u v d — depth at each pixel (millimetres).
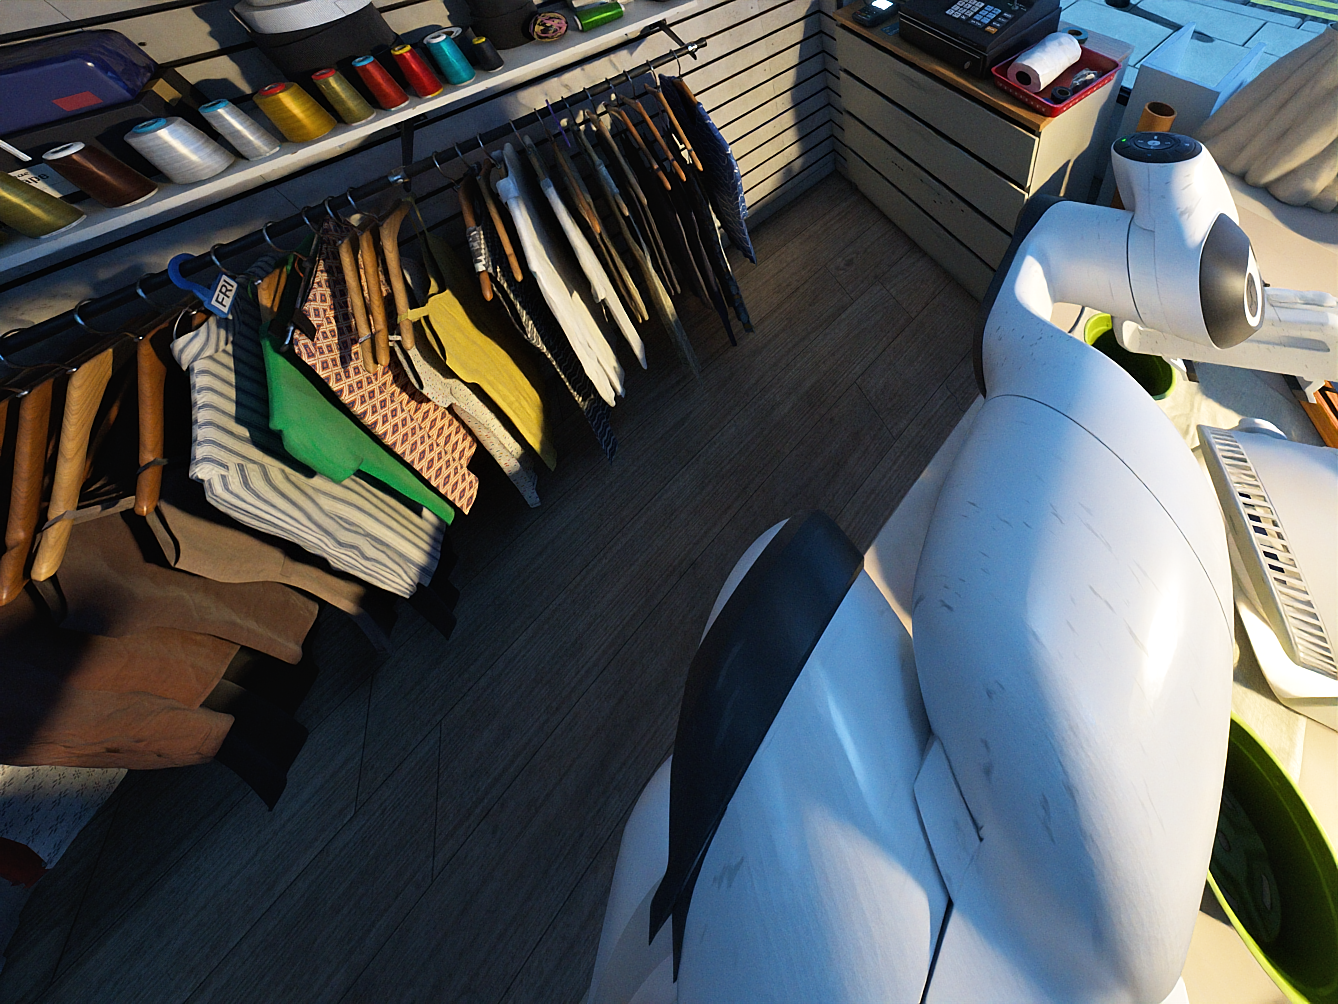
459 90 988
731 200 1343
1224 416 821
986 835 192
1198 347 543
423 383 975
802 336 1730
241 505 796
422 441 1003
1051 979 184
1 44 838
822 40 1952
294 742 1127
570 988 994
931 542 237
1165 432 267
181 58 935
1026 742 186
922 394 1557
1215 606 226
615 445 1364
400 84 1006
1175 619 211
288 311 907
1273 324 501
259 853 1146
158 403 815
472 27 1183
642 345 1340
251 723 1074
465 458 1161
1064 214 486
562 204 1080
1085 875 176
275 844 1149
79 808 918
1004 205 1383
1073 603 204
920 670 219
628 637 1249
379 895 1085
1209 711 204
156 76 898
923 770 208
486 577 1365
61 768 904
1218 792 199
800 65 1926
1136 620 205
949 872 196
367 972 1040
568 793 1117
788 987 191
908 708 226
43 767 890
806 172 2220
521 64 1050
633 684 1199
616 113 1229
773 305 1830
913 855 200
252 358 909
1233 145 1215
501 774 1147
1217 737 203
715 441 1516
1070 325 938
